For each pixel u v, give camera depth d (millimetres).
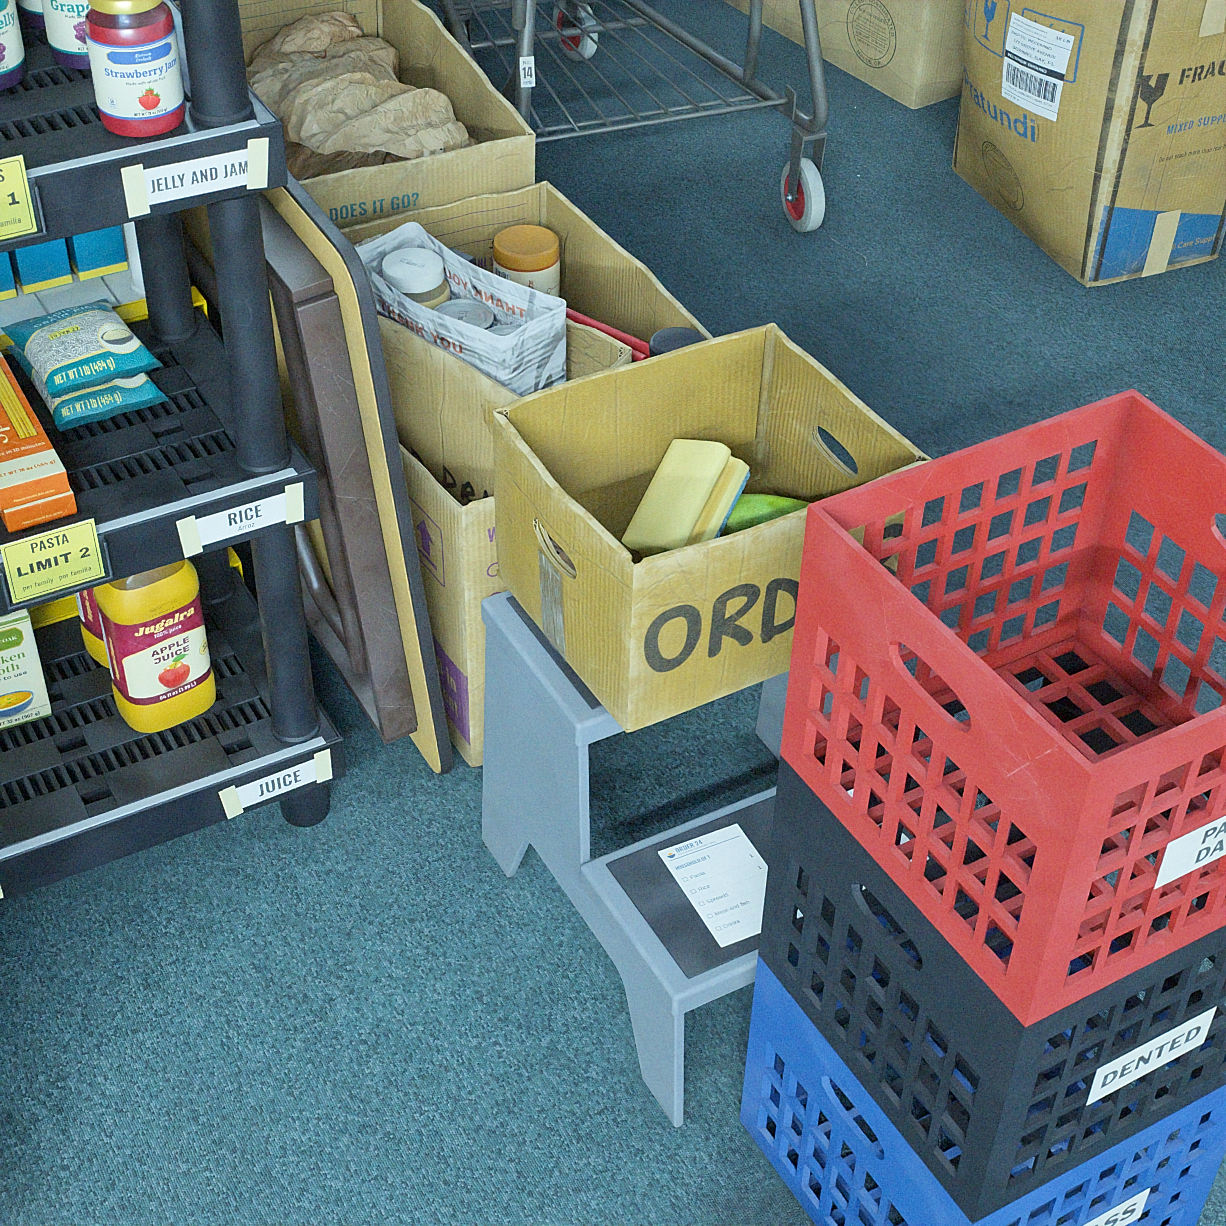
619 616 1820
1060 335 3194
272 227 2014
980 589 1670
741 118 3750
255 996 2148
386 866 2295
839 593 1496
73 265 2272
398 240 2397
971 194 3544
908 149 3669
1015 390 3071
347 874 2285
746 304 3246
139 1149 1999
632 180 3556
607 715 1920
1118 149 3137
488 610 2037
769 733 2438
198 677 2245
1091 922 1534
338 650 2490
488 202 2681
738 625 1875
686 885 2006
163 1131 2015
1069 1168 1677
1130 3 2984
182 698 2244
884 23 3758
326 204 2585
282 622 2128
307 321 1947
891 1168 1744
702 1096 2062
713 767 2430
